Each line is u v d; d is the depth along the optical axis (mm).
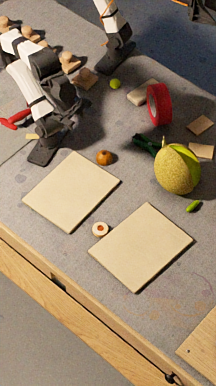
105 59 2559
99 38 2641
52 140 2281
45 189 2209
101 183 2223
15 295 2978
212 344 1901
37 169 2272
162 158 2123
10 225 2143
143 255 2066
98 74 2528
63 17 2712
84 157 2288
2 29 2636
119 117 2405
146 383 2496
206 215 2165
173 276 2038
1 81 2508
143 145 2308
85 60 2571
